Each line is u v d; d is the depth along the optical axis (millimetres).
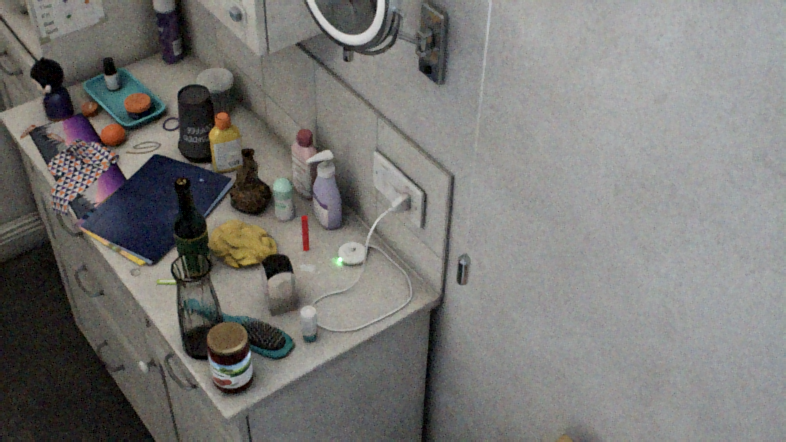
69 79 2371
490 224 1690
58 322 2964
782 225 1168
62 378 2823
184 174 2152
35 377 2824
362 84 1848
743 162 1176
